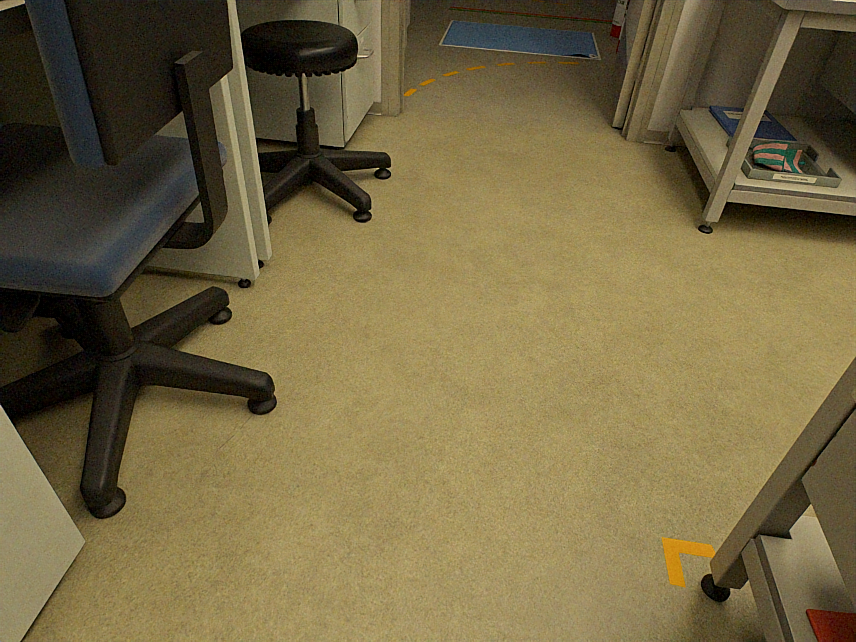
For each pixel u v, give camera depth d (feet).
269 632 2.787
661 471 3.630
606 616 2.924
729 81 7.161
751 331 4.758
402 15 7.385
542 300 4.943
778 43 4.816
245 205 4.402
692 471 3.642
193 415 3.790
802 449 2.336
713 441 3.838
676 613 2.953
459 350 4.404
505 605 2.941
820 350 4.614
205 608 2.858
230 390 3.707
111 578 2.948
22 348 4.189
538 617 2.904
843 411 2.114
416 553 3.132
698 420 3.975
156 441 3.616
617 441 3.798
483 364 4.298
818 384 4.310
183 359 3.678
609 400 4.079
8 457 2.328
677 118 7.274
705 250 5.707
